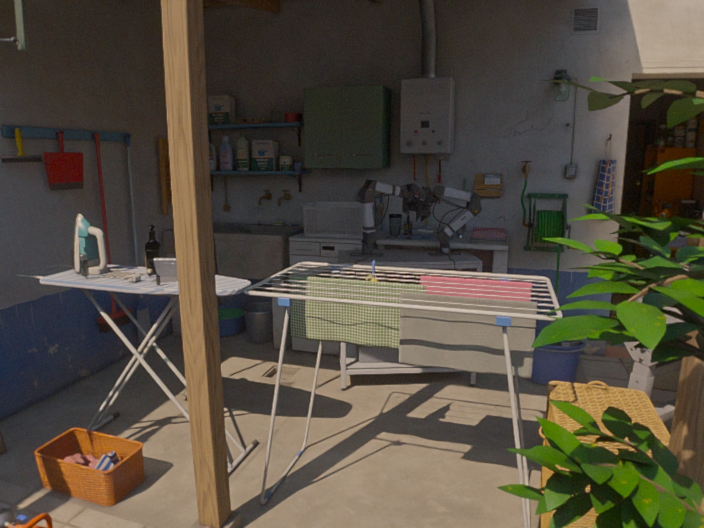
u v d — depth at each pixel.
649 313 0.416
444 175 3.588
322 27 3.649
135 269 2.361
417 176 3.649
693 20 2.929
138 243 3.560
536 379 3.069
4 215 2.547
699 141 4.728
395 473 2.177
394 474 2.170
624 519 0.553
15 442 2.378
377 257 2.982
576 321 0.421
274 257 3.494
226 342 3.797
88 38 2.990
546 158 3.355
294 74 3.785
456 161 3.543
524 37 3.249
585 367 3.293
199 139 1.504
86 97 3.016
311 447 2.384
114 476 1.932
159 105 3.677
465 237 3.349
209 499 1.727
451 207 3.617
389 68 3.560
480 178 3.508
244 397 2.900
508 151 3.422
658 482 0.580
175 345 3.729
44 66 2.710
